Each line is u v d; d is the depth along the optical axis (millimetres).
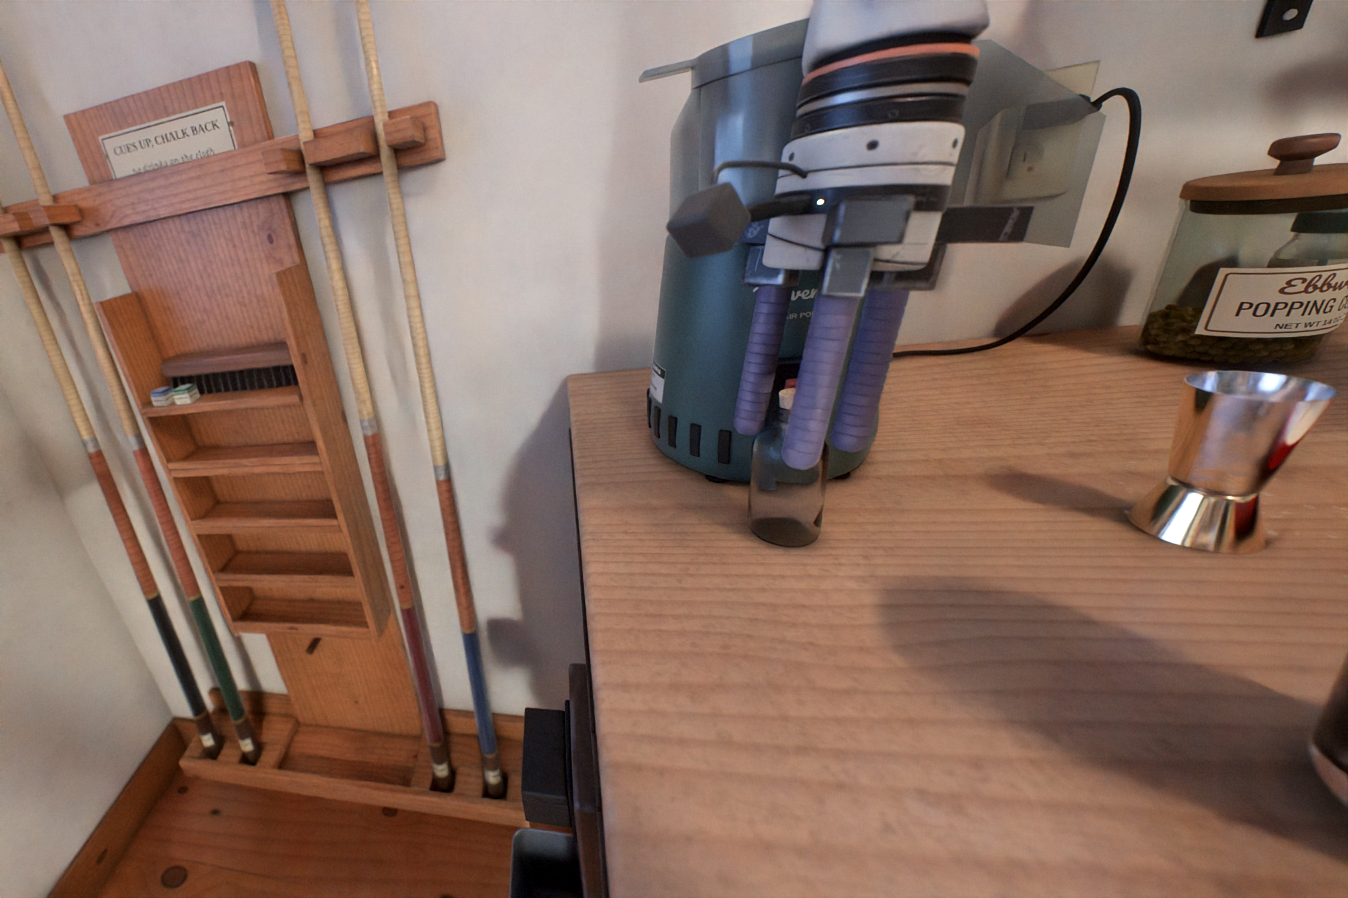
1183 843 169
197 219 690
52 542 990
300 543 889
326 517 764
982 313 550
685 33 512
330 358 746
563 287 637
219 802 1137
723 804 202
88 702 1036
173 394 721
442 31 558
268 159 571
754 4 492
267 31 596
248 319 734
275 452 781
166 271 733
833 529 329
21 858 894
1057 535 294
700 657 262
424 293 680
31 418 941
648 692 250
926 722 216
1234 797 177
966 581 276
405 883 940
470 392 723
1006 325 550
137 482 946
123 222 703
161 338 781
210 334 759
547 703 937
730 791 205
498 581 848
